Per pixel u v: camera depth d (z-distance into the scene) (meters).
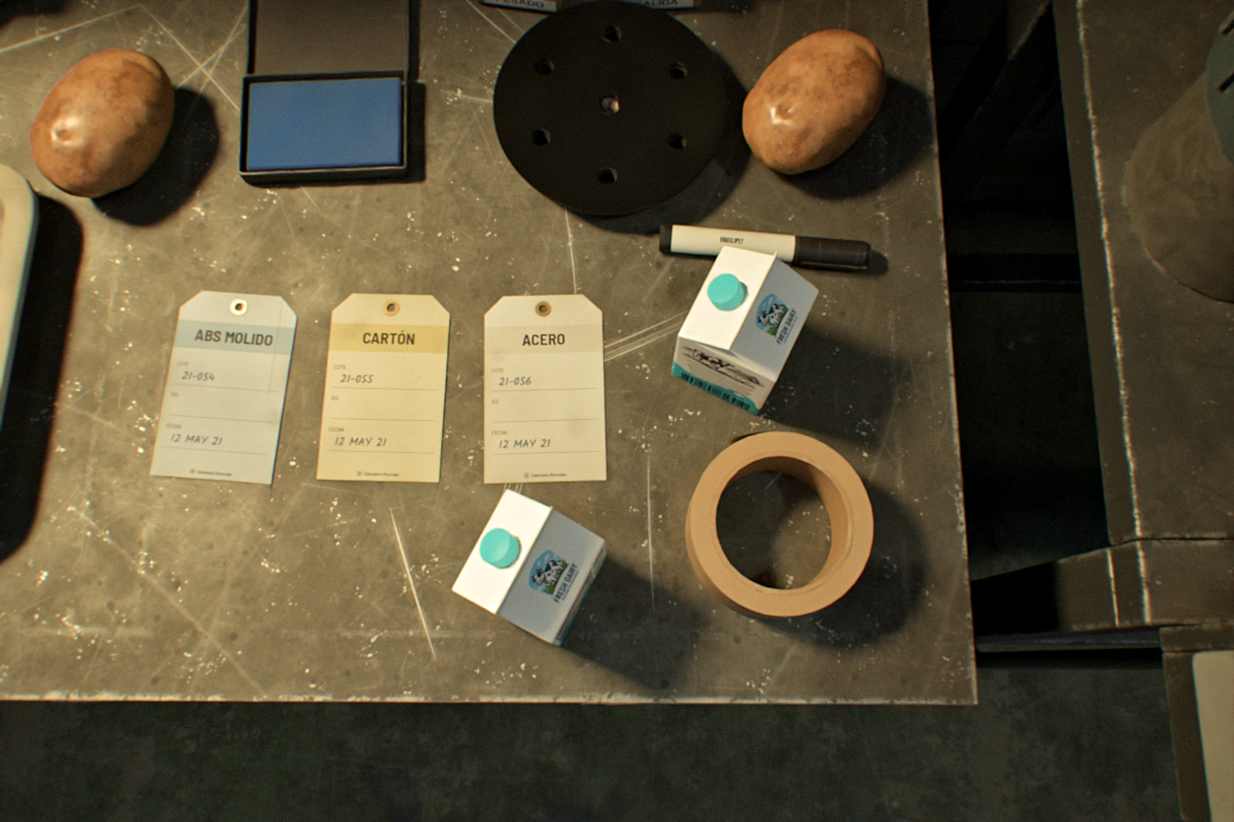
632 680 0.635
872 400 0.678
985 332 1.592
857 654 0.640
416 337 0.685
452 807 1.425
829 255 0.684
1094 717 1.458
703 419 0.674
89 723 1.449
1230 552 0.636
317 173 0.698
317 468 0.665
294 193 0.710
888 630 0.643
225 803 1.425
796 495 0.663
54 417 0.672
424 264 0.698
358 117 0.708
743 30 0.742
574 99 0.699
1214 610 0.628
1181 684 0.596
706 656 0.639
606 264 0.699
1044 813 1.428
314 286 0.694
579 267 0.699
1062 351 1.585
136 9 0.743
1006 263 1.362
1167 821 1.426
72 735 1.445
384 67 0.730
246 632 0.641
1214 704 0.545
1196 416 0.656
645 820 1.423
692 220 0.707
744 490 0.663
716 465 0.619
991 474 1.539
